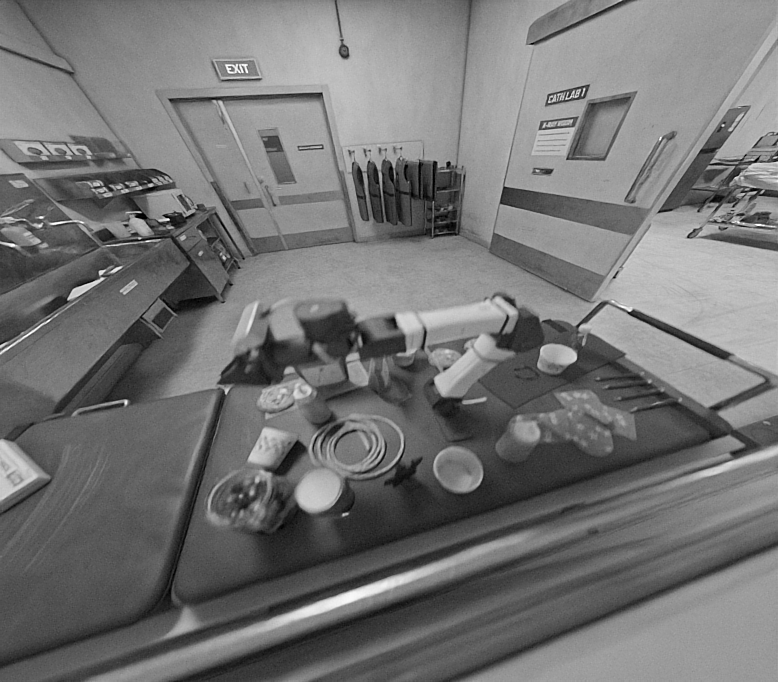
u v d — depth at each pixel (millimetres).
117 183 2209
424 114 3206
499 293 453
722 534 402
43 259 1556
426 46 2778
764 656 184
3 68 1774
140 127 2705
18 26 1992
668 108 1471
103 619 416
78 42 2247
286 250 4122
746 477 1107
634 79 1570
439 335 412
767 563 318
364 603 257
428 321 400
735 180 2947
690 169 4051
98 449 665
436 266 3214
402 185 3382
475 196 3549
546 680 236
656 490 322
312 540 483
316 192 3634
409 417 687
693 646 217
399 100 3051
